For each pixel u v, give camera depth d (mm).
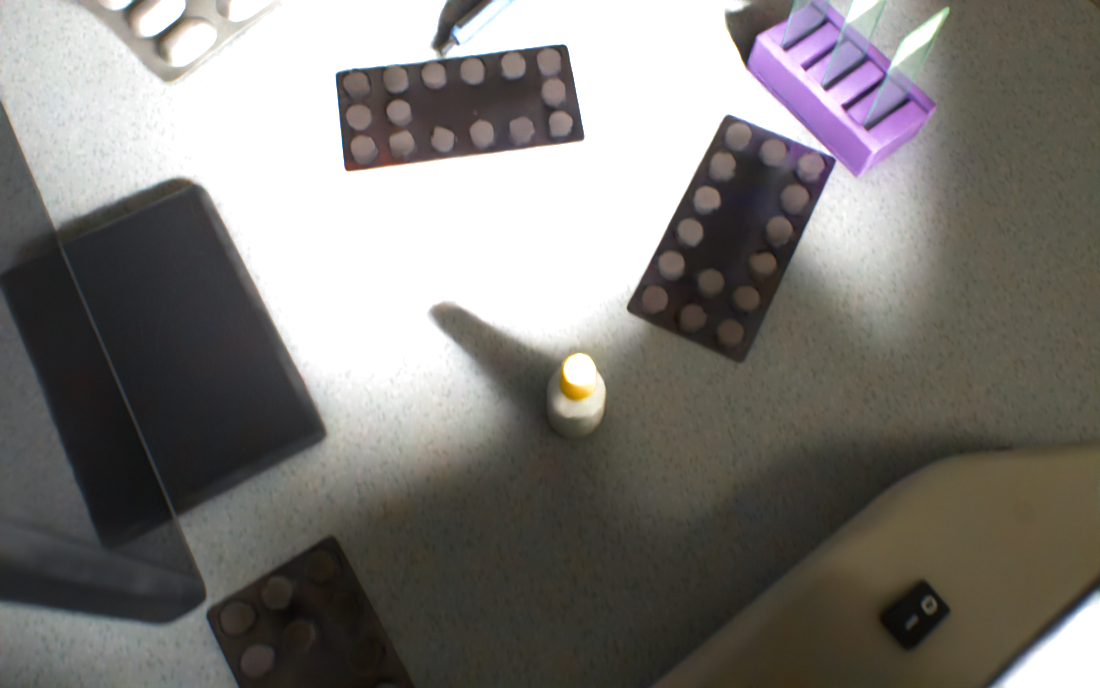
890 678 320
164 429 389
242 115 457
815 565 336
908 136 443
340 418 403
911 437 401
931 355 414
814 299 423
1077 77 465
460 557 382
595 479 394
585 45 472
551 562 382
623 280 426
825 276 427
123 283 412
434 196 442
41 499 215
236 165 447
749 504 390
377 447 399
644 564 382
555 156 449
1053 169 447
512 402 406
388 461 396
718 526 387
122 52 470
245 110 458
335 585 378
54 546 211
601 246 432
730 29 475
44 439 235
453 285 425
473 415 404
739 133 448
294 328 418
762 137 453
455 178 445
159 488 308
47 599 223
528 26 476
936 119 457
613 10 479
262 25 476
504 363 412
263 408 392
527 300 423
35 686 365
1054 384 409
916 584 329
